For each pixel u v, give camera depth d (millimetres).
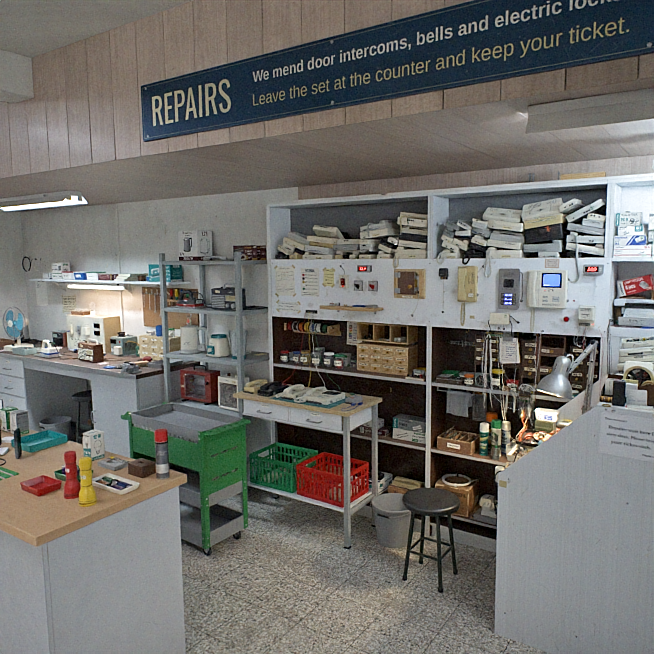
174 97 2683
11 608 2096
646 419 2296
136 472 2397
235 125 2504
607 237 2949
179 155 2885
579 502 2471
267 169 3389
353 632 2768
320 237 3922
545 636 2613
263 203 4476
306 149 2759
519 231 3223
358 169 3429
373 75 2114
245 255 4202
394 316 3668
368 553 3497
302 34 2288
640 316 2918
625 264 3129
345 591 3105
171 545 2404
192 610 2953
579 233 3119
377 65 2101
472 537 3560
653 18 1622
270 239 4157
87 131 3093
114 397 4657
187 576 3267
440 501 3127
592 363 3014
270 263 4179
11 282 6321
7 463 2572
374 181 3922
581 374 3183
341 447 4290
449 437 3607
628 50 1663
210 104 2565
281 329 4320
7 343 5949
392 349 3806
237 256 4053
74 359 5165
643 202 3053
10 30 2909
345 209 4062
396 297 3626
